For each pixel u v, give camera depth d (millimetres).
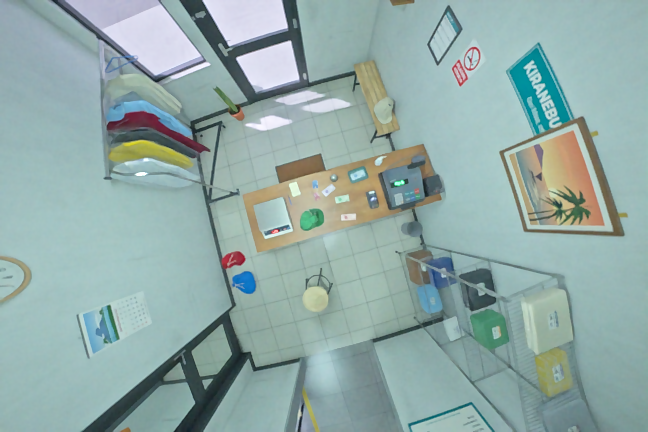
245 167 2777
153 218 1723
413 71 1675
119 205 1401
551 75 687
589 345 793
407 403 1518
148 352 1286
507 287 1307
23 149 870
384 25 1830
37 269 824
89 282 1049
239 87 2420
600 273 704
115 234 1314
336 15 1796
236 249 2718
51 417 747
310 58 2297
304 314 2650
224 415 1749
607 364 738
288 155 2772
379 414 2546
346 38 2122
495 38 860
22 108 901
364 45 2288
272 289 2678
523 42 743
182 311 1748
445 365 1787
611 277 668
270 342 2639
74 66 1189
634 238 582
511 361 1379
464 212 1608
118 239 1329
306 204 1773
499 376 1448
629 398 704
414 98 1815
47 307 823
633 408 703
